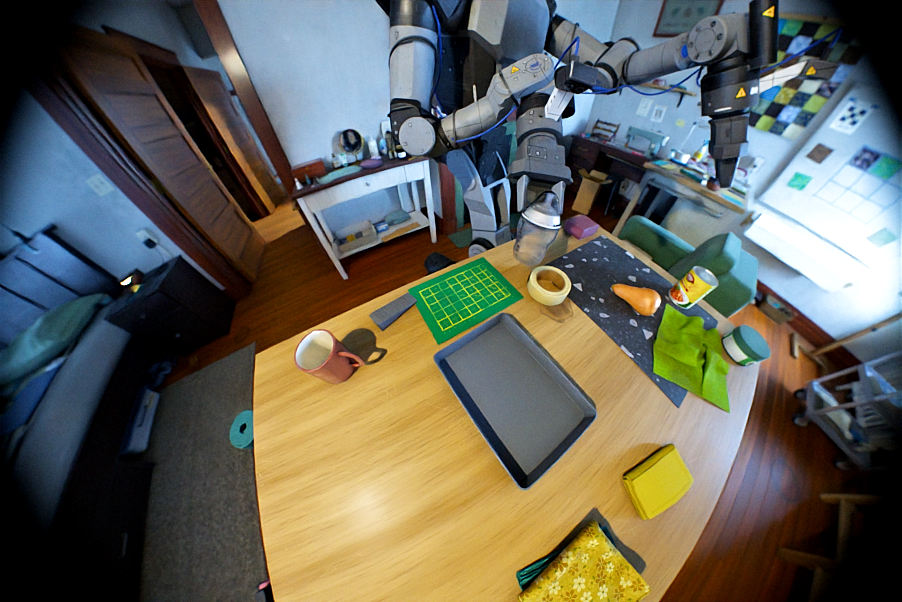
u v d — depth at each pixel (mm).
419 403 335
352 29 777
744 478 543
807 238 797
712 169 1120
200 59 1372
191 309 982
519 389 339
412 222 1760
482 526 217
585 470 250
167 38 862
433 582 173
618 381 333
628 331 398
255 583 431
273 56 693
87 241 578
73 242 524
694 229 914
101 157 462
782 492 442
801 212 781
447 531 214
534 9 253
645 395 309
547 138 288
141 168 721
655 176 995
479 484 253
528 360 373
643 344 375
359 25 776
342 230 1613
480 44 286
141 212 727
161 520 484
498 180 660
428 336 420
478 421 310
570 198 2435
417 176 1320
